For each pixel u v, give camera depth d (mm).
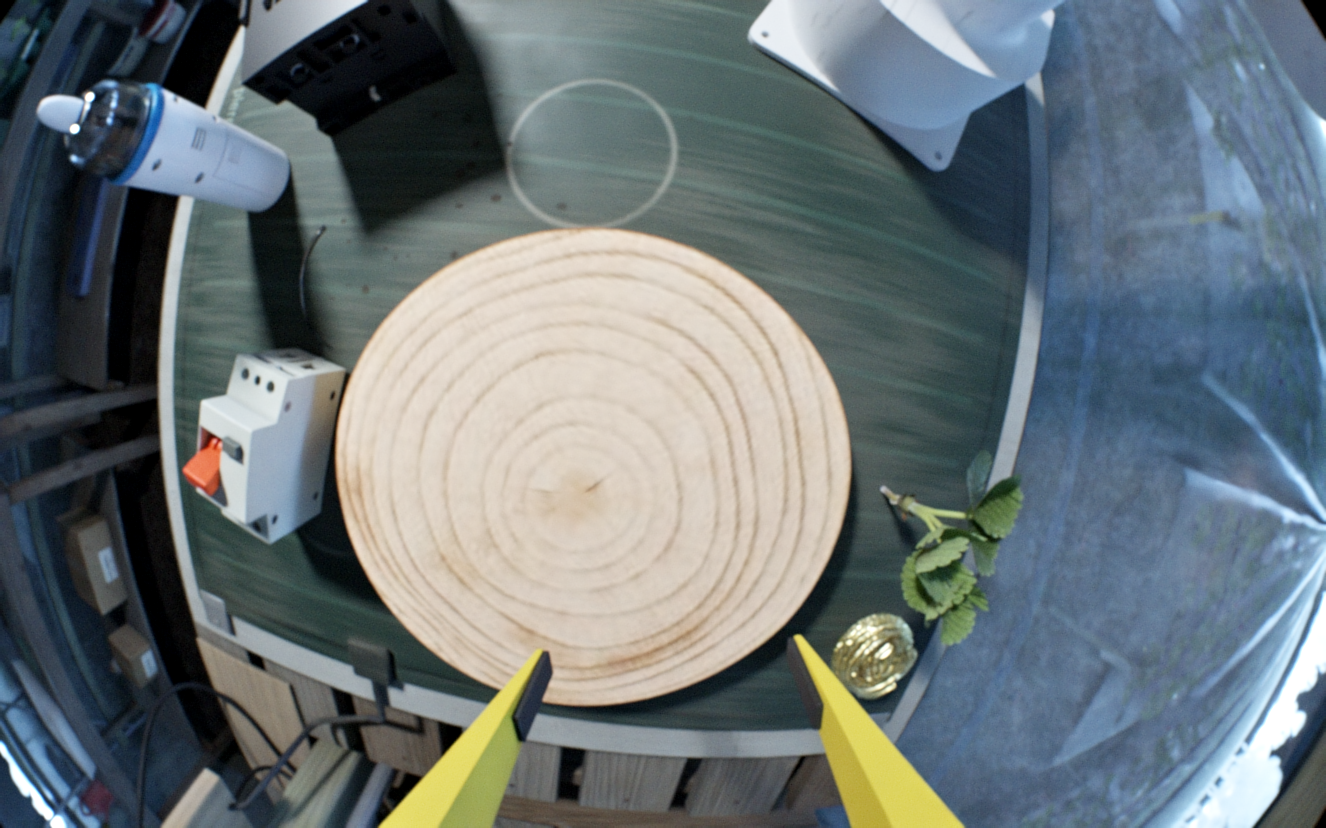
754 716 261
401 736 286
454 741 321
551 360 184
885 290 217
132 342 883
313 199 188
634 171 200
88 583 630
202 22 660
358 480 188
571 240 176
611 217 204
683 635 211
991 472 241
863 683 232
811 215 208
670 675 215
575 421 189
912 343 223
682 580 205
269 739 278
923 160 203
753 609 211
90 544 655
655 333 185
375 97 170
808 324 218
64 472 511
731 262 211
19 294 393
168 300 190
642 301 182
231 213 183
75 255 554
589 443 191
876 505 238
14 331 401
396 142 187
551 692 214
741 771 309
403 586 198
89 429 905
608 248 177
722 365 189
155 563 1027
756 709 260
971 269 218
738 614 211
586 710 252
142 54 457
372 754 291
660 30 185
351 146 185
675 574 204
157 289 867
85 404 591
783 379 191
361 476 187
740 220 207
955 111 169
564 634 207
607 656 211
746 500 200
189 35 662
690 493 198
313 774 254
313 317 201
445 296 176
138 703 890
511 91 187
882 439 232
